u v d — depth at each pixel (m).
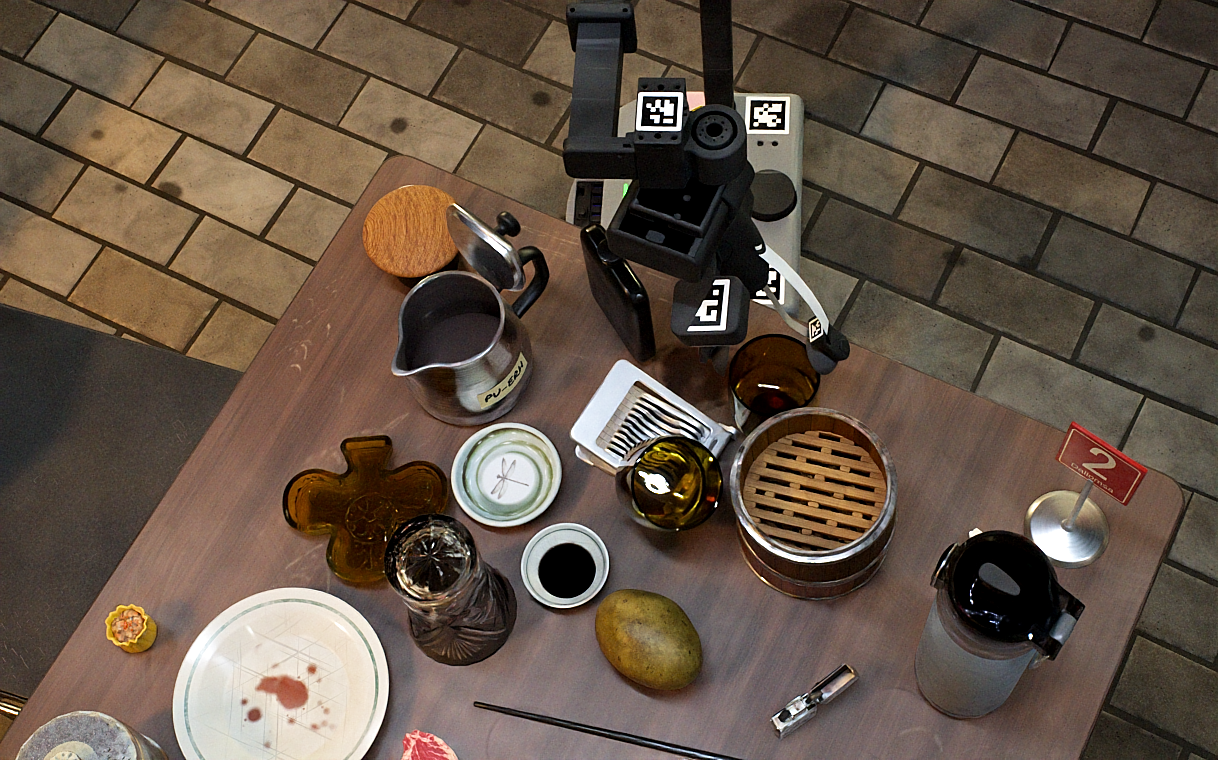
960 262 2.349
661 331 1.509
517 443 1.463
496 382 1.429
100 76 2.602
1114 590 1.378
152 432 1.818
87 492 1.795
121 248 2.474
